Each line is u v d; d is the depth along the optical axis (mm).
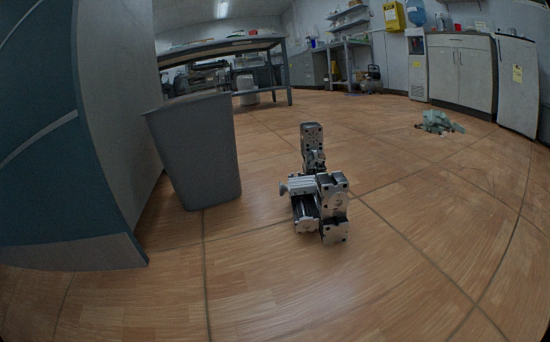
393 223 378
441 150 665
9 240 165
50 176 213
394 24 1958
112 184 296
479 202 338
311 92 3548
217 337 213
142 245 403
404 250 306
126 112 398
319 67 3796
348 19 2894
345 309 235
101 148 274
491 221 266
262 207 512
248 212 499
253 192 586
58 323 133
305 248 367
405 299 217
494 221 260
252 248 385
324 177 357
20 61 97
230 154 497
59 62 157
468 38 898
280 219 459
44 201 217
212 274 329
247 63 6171
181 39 5245
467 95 1172
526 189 267
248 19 5586
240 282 310
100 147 271
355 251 336
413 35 1626
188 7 3750
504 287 119
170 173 457
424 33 1473
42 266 241
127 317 220
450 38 1102
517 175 349
